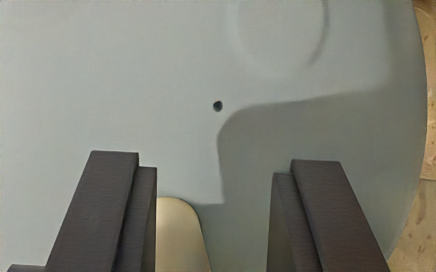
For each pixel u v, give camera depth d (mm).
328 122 112
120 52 102
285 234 78
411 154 124
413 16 123
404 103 119
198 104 105
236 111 107
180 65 104
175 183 108
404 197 125
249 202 112
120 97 103
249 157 109
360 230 73
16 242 110
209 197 110
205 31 103
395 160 121
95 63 102
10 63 102
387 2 115
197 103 105
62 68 102
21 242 110
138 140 105
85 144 105
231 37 104
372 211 121
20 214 108
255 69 106
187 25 103
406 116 120
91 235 69
